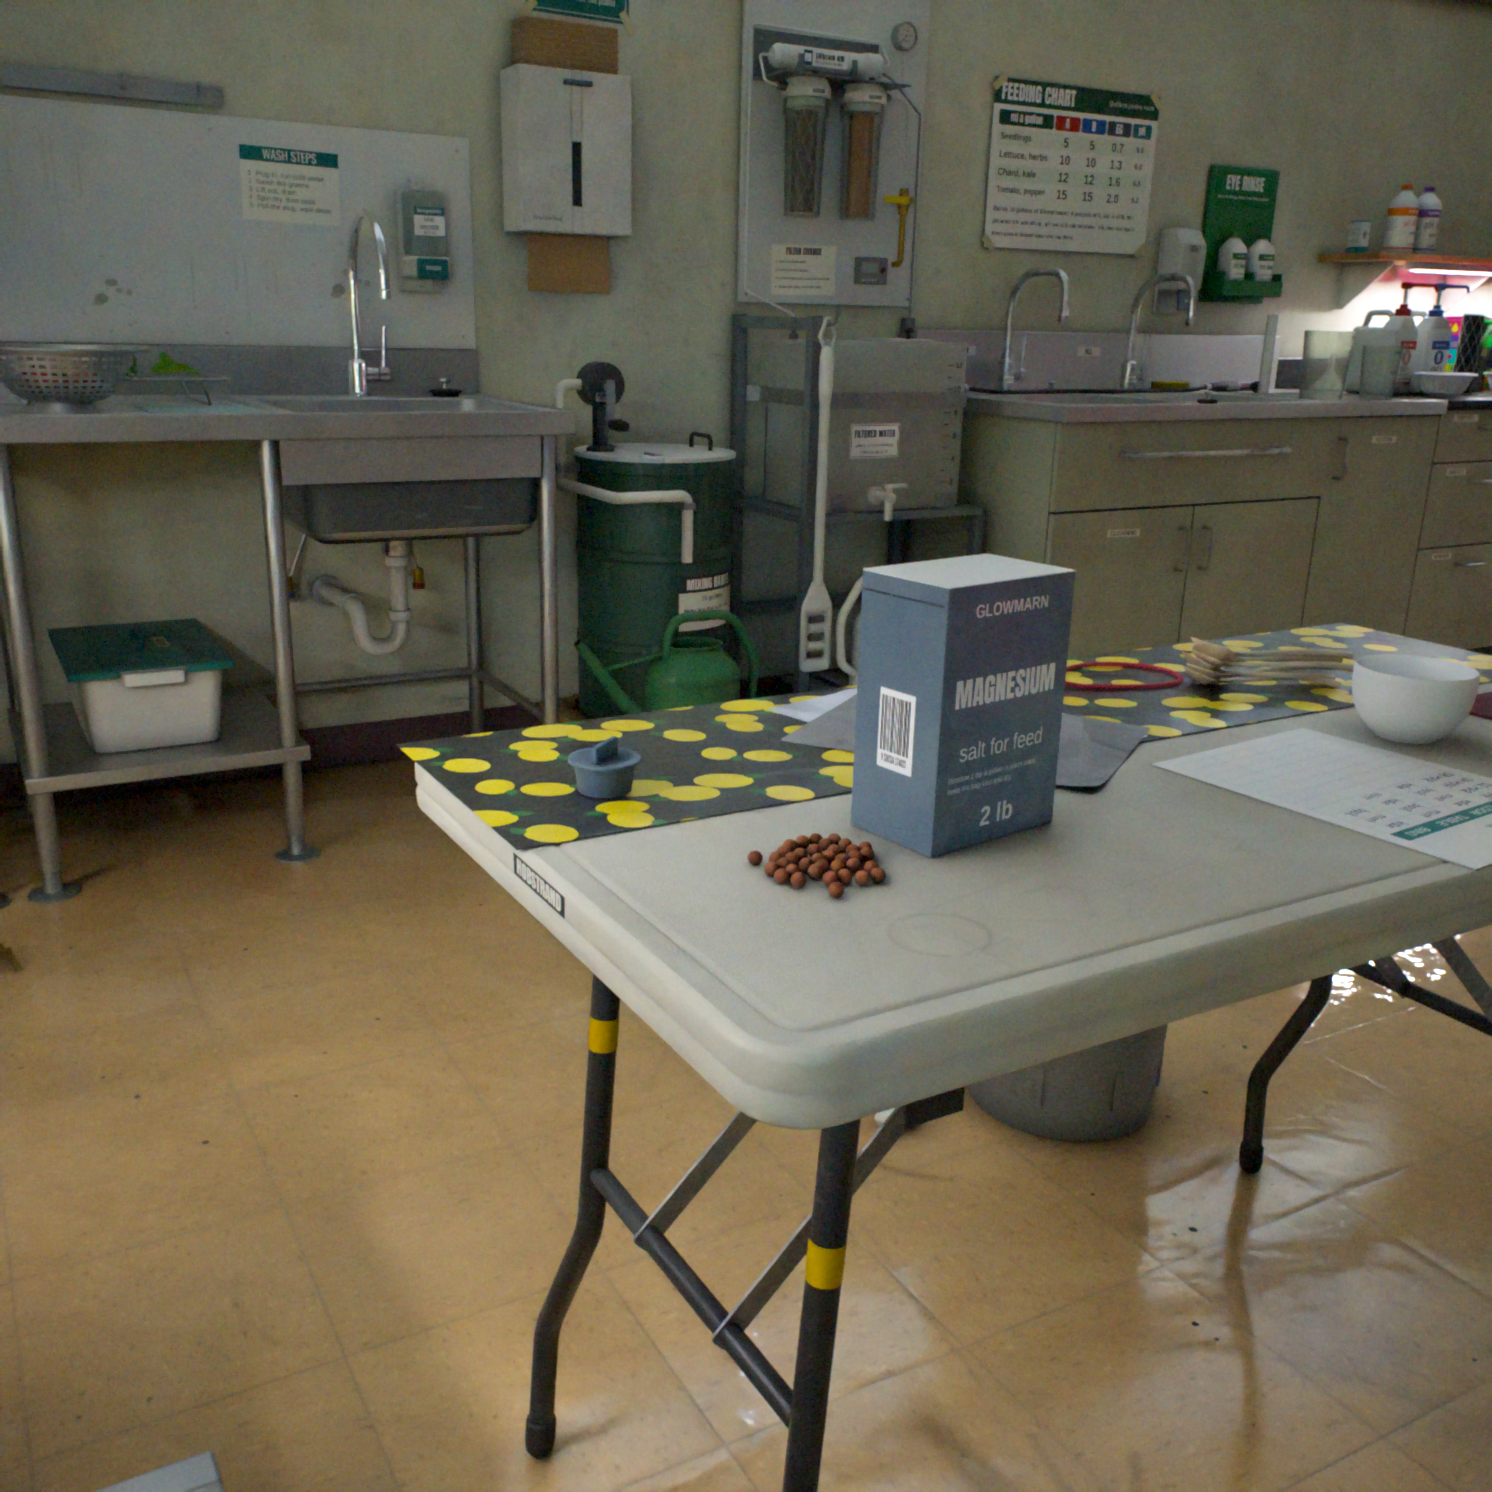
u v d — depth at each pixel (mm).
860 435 3574
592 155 3313
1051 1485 1402
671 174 3543
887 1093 746
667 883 928
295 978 2406
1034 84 3988
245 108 3040
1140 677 1497
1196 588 3938
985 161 3984
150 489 3145
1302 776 1180
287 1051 2171
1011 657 982
